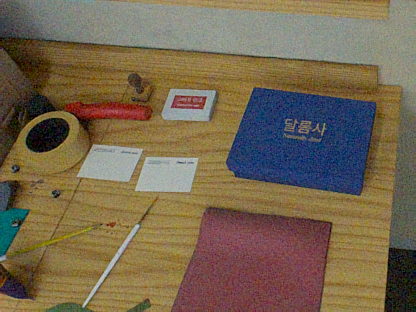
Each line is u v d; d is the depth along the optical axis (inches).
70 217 36.02
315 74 41.92
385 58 40.84
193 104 41.22
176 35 41.62
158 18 40.33
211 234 34.45
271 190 37.10
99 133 40.45
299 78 42.56
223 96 42.59
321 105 38.94
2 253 34.41
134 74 41.07
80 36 43.12
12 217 36.03
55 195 36.80
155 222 35.69
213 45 42.04
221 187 37.31
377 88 42.87
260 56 42.42
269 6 22.73
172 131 40.46
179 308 31.88
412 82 42.72
